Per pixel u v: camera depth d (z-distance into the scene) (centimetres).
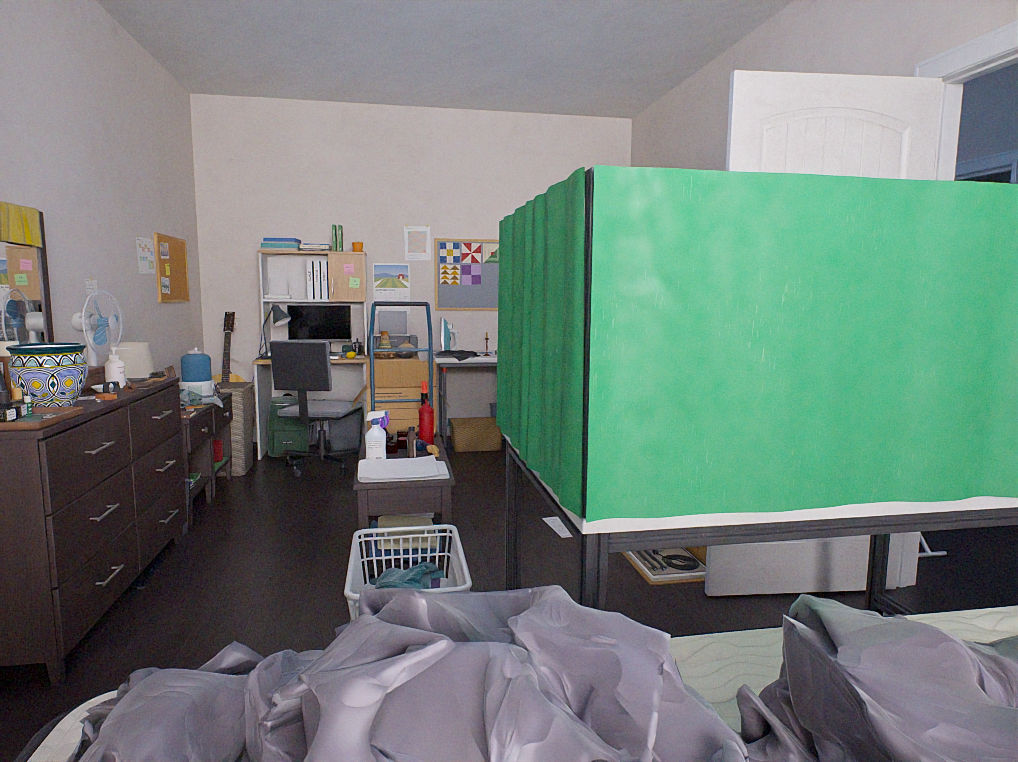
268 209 508.2
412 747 47.0
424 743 47.3
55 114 290.6
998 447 124.2
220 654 72.3
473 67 427.9
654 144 503.9
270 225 510.0
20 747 172.6
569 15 347.4
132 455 251.5
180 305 458.1
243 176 501.9
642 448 110.3
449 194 531.2
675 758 51.4
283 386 415.5
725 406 112.2
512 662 50.8
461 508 367.3
